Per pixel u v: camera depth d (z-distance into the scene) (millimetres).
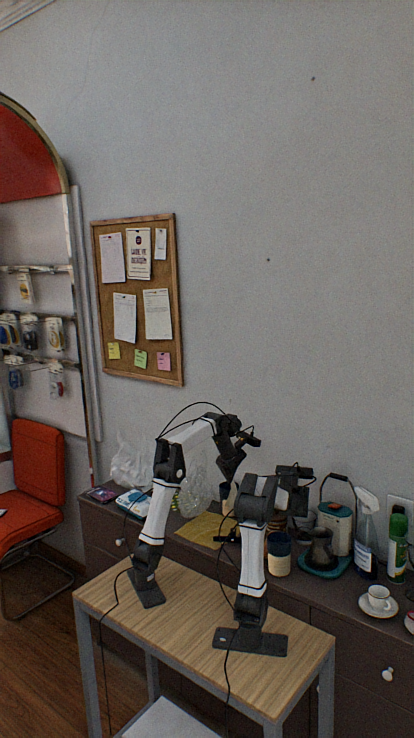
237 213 1810
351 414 1686
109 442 2566
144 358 2253
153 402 2295
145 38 1912
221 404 2040
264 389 1891
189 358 2100
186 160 1906
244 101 1704
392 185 1459
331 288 1641
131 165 2088
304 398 1789
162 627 1448
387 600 1456
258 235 1774
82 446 2726
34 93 2387
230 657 1332
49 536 3156
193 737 1698
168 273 2065
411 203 1437
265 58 1626
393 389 1579
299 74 1566
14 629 2574
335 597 1542
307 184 1622
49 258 2540
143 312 2204
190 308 2041
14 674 2297
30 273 2673
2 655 2409
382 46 1403
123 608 1531
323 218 1611
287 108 1613
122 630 1478
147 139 2006
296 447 1852
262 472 1977
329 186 1578
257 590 1329
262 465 1970
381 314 1555
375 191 1493
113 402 2480
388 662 1413
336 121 1524
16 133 2274
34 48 2323
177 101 1877
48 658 2380
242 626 1346
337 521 1692
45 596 2813
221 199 1841
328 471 1787
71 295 2487
